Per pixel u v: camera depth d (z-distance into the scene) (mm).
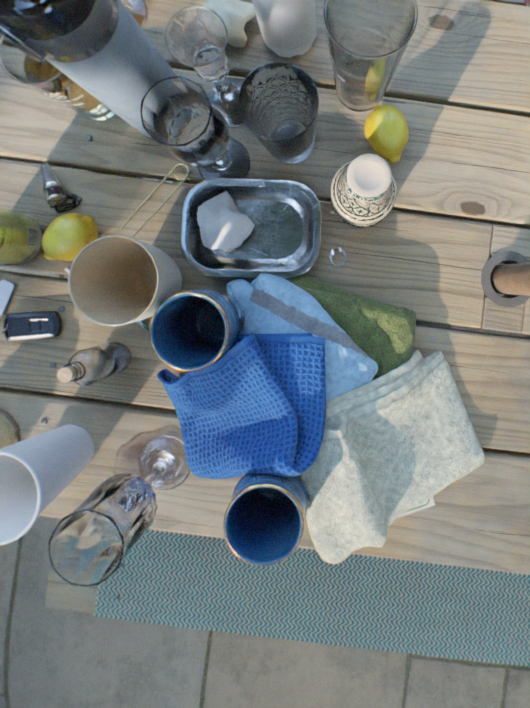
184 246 498
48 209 519
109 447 507
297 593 794
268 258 518
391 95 547
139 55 368
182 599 789
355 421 466
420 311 523
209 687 1207
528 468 517
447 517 512
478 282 526
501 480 516
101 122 525
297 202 519
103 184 521
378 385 474
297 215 521
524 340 525
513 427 519
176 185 524
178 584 790
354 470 445
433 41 539
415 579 800
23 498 450
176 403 492
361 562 799
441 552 510
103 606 786
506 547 512
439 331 523
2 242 446
